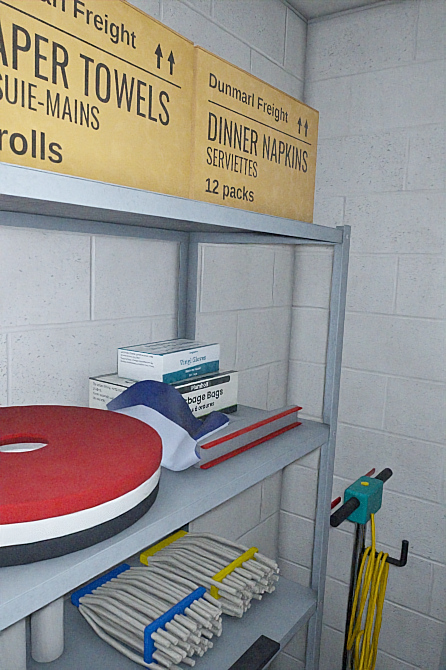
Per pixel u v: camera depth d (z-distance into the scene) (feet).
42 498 1.987
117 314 4.076
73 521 2.045
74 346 3.770
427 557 5.668
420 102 5.324
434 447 5.532
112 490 2.161
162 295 4.472
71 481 2.152
